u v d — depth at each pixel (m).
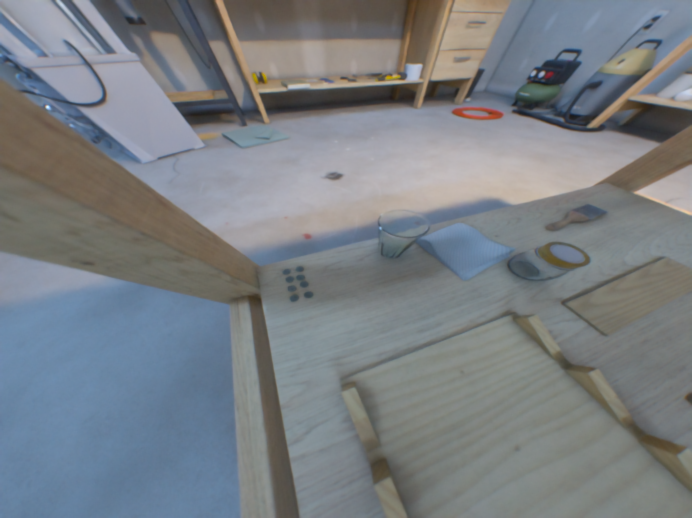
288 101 1.871
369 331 0.298
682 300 0.332
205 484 0.331
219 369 0.442
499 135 1.412
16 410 0.395
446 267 0.378
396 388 0.247
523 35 1.896
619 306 0.319
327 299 0.334
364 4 1.460
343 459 0.210
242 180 0.995
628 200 0.525
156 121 1.048
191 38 1.356
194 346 0.475
